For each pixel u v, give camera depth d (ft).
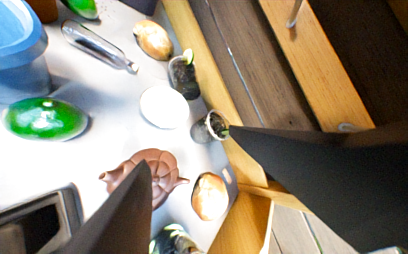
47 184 0.365
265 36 0.713
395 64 0.426
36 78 0.337
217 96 1.013
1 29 0.318
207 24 1.021
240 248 0.607
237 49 0.873
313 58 0.517
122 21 0.801
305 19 0.504
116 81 0.630
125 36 0.775
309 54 0.523
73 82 0.498
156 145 0.665
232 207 0.918
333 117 0.519
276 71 0.719
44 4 0.448
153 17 1.074
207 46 0.980
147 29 0.752
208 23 1.010
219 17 0.915
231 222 0.786
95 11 0.602
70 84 0.489
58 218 0.352
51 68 0.464
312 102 0.559
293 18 0.502
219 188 0.685
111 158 0.501
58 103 0.337
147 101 0.649
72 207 0.357
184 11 1.041
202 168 0.856
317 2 0.525
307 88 0.559
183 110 0.801
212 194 0.651
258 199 0.888
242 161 0.994
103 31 0.676
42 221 0.298
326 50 0.482
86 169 0.437
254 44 0.773
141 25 0.742
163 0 1.240
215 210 0.610
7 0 0.275
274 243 1.115
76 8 0.549
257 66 0.796
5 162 0.329
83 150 0.448
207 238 0.691
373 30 0.441
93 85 0.547
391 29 0.415
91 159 0.456
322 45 0.487
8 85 0.294
